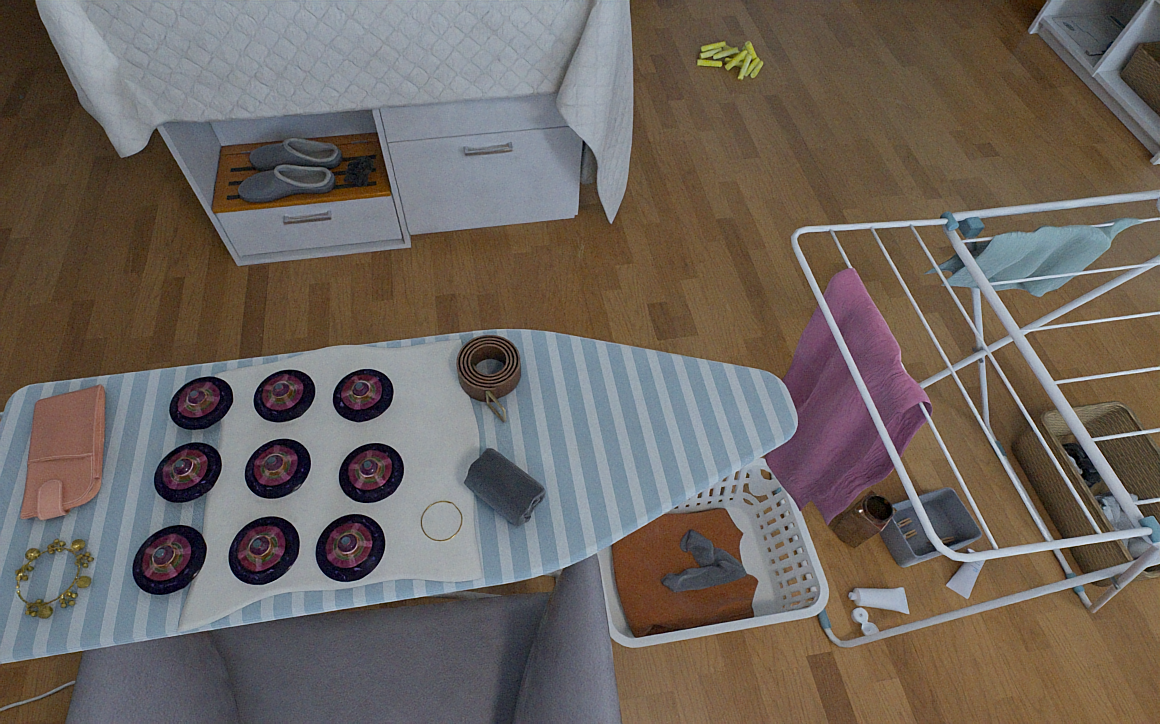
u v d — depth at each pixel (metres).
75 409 0.849
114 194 2.326
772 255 2.234
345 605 0.751
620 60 1.687
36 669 1.515
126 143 1.562
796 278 2.182
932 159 2.511
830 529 1.728
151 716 0.857
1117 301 2.157
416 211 2.086
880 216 2.343
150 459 0.835
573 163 2.025
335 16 1.493
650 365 0.926
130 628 0.728
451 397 0.891
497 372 0.914
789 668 1.547
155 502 0.805
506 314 2.079
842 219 2.331
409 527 0.795
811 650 1.569
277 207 1.985
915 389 0.845
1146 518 0.773
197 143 1.908
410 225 2.133
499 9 1.542
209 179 1.965
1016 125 2.629
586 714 0.837
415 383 0.902
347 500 0.811
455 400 0.889
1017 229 2.323
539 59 1.664
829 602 1.629
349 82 1.633
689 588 1.599
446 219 2.136
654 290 2.142
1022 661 1.565
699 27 2.950
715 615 1.552
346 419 0.871
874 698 1.516
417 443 0.854
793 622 1.602
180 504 0.805
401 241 2.207
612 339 2.037
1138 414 1.932
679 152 2.501
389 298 2.104
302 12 1.473
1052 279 1.109
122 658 0.865
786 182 2.426
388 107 1.706
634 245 2.245
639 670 1.538
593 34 1.535
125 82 1.539
